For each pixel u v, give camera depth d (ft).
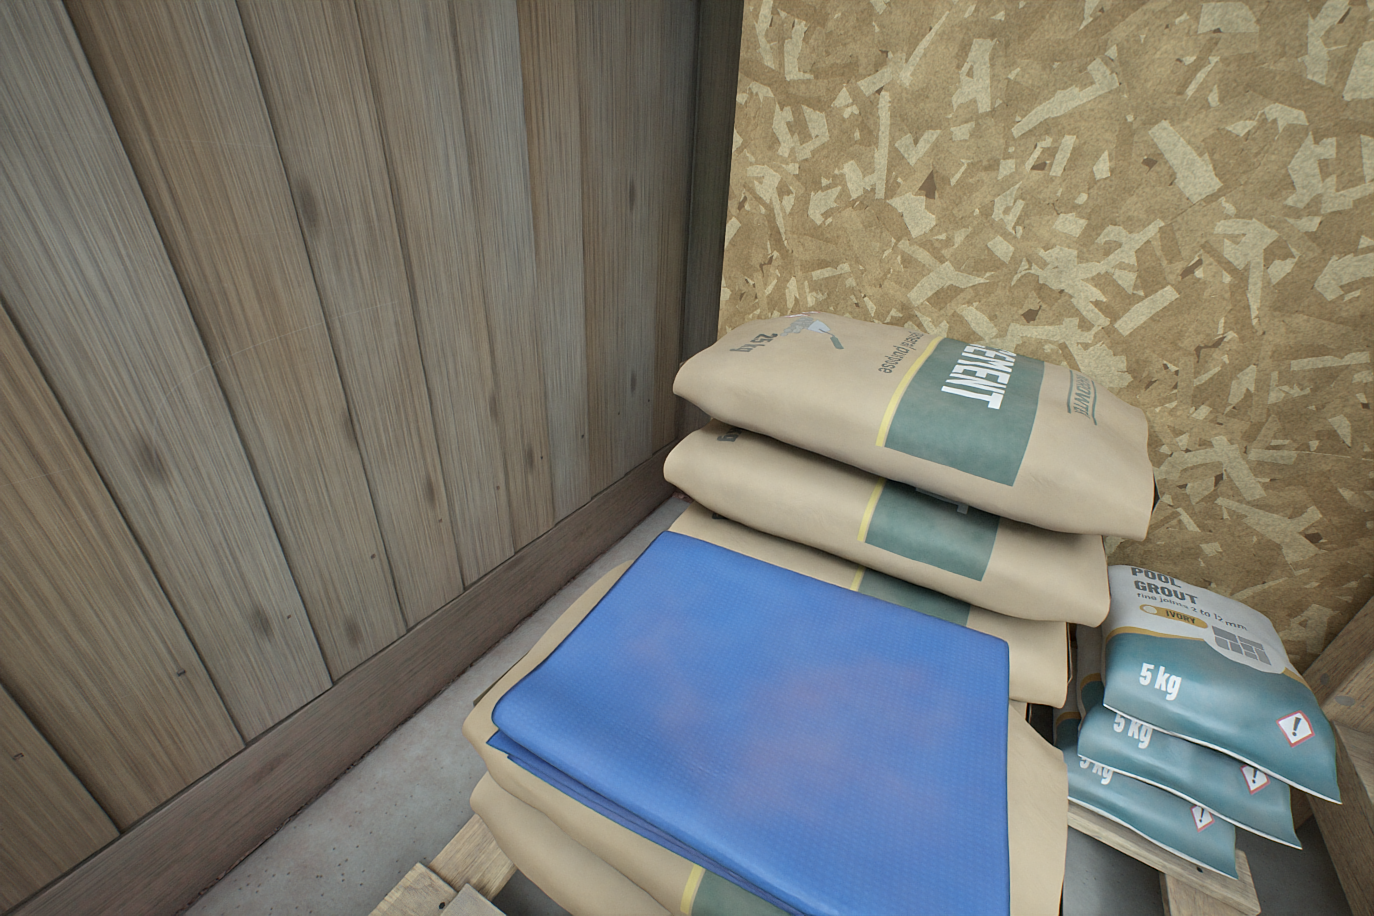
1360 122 2.020
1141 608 2.346
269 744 2.295
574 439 3.453
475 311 2.542
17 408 1.449
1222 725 2.005
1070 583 1.985
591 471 3.728
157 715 1.926
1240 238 2.267
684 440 2.648
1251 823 2.039
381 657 2.653
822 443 2.159
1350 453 2.377
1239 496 2.610
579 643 1.817
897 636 1.936
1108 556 2.984
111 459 1.633
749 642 1.917
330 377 2.070
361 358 2.162
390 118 2.002
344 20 1.792
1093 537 2.203
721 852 1.312
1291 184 2.149
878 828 1.409
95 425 1.584
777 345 2.406
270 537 2.050
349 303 2.063
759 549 2.546
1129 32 2.186
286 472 2.047
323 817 2.508
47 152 1.373
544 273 2.849
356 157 1.934
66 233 1.434
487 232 2.485
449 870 2.092
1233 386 2.460
